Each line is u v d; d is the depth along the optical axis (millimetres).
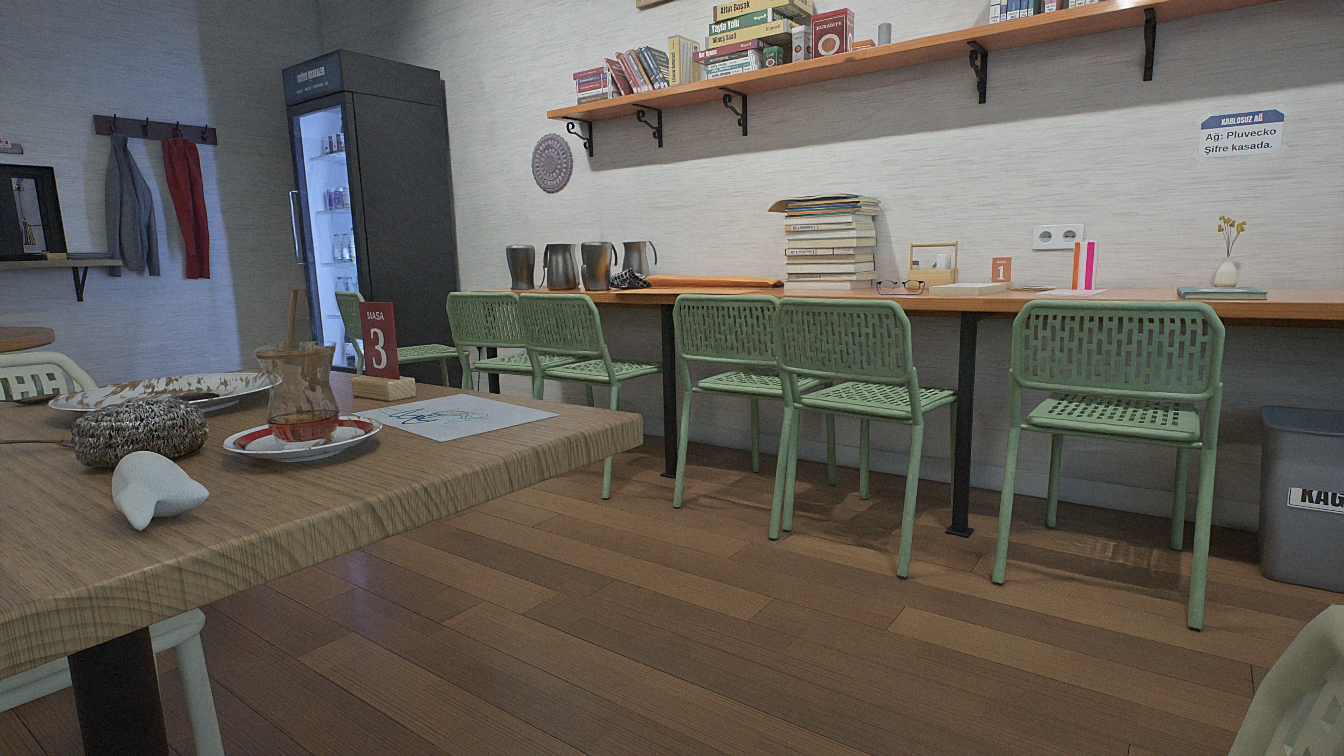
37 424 713
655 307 3448
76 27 3778
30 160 3674
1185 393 1636
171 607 375
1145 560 2047
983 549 2151
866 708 1423
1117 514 2398
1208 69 2127
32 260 3534
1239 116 2101
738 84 2833
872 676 1529
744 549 2199
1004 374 2592
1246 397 2192
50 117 3723
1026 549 2143
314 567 2154
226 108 4381
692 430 3451
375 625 1801
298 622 1827
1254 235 2123
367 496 466
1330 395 2077
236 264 4497
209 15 4268
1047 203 2428
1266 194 2093
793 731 1361
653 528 2387
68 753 1356
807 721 1389
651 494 2725
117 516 442
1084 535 2234
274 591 2003
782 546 2213
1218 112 2129
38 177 3766
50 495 487
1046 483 2553
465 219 4218
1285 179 2063
